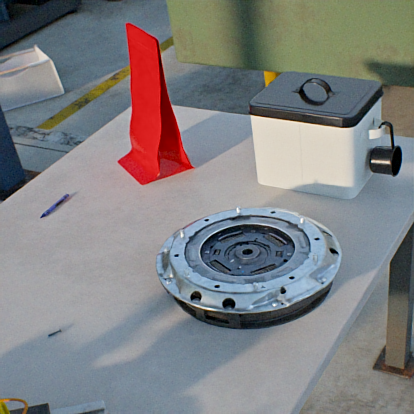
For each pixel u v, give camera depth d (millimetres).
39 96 3685
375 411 1906
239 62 2831
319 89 1456
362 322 2183
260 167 1520
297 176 1491
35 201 1579
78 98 3669
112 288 1315
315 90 1453
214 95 3548
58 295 1313
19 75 3585
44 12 4534
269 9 2626
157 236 1432
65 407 1094
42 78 3646
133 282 1323
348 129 1368
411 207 1430
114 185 1602
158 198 1543
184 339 1191
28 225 1506
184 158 1610
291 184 1512
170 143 1596
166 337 1199
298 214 1342
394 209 1430
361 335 2139
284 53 2718
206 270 1212
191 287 1182
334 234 1383
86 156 1720
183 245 1269
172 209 1504
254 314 1181
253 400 1072
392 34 2482
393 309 1876
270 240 1281
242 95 3518
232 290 1159
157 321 1232
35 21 4487
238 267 1227
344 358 2071
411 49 2487
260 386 1093
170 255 1249
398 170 1493
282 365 1123
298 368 1115
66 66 4031
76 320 1253
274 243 1273
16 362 1182
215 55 2859
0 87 3575
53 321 1256
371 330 2152
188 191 1554
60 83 3688
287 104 1415
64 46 4287
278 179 1519
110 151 1729
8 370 1169
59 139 3327
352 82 1468
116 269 1359
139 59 1511
